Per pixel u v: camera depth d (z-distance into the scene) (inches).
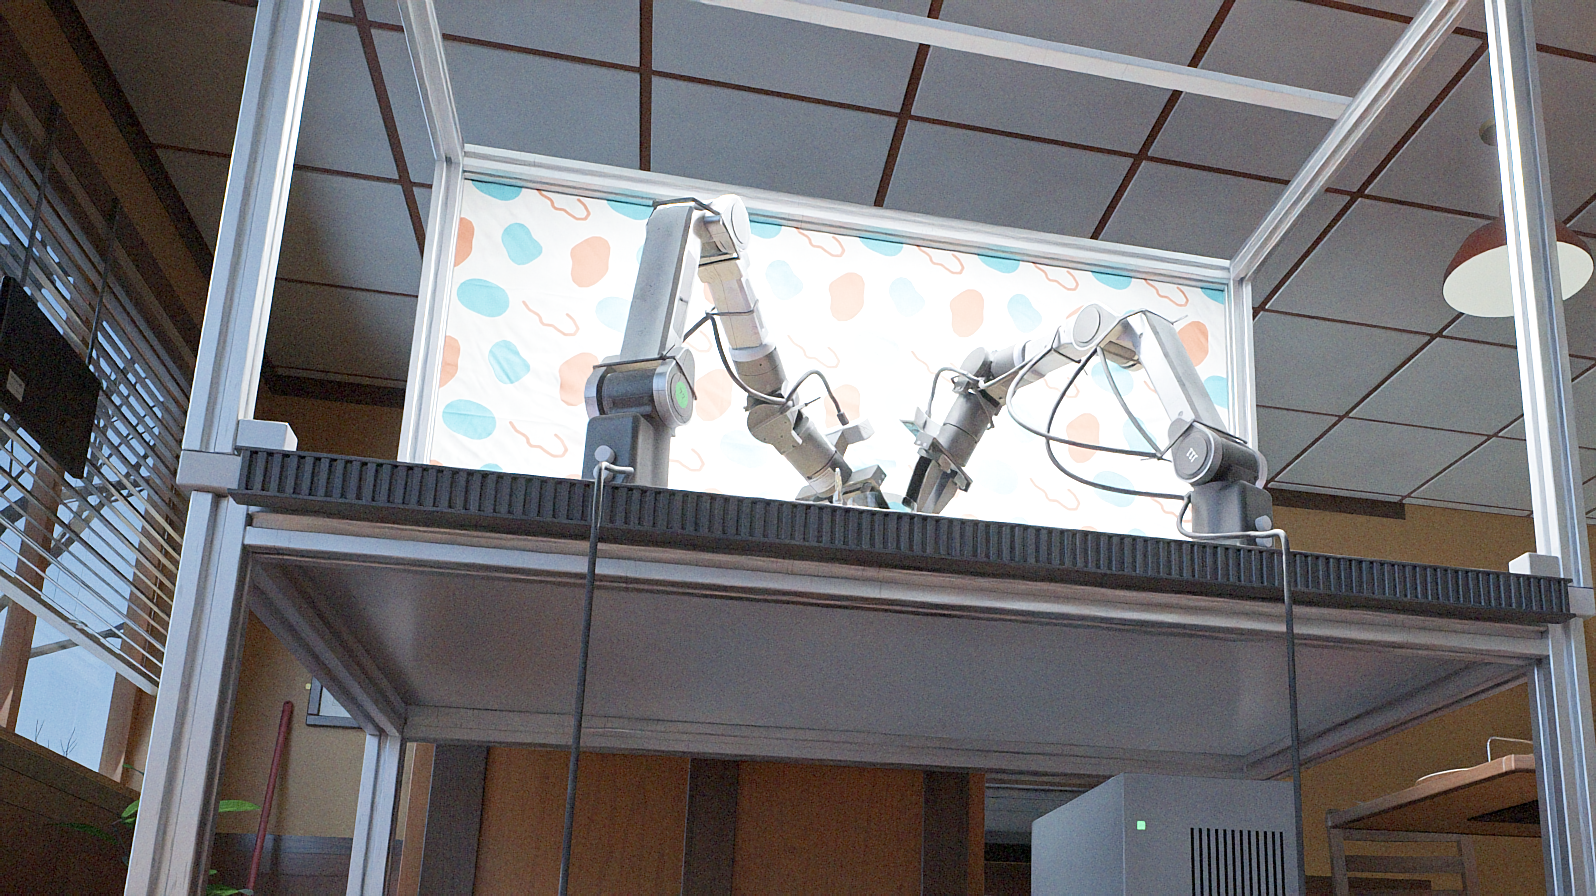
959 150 135.57
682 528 49.39
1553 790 58.86
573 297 88.33
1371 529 221.79
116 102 127.59
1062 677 70.73
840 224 93.15
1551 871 58.08
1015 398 94.55
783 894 87.55
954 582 53.52
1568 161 136.62
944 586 53.37
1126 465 95.45
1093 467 94.76
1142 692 73.69
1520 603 57.65
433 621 61.87
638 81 126.13
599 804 86.00
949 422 74.31
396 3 116.76
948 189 141.84
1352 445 202.46
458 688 73.92
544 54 123.04
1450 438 199.85
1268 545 57.84
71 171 119.50
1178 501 95.78
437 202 85.97
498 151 87.81
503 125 132.40
